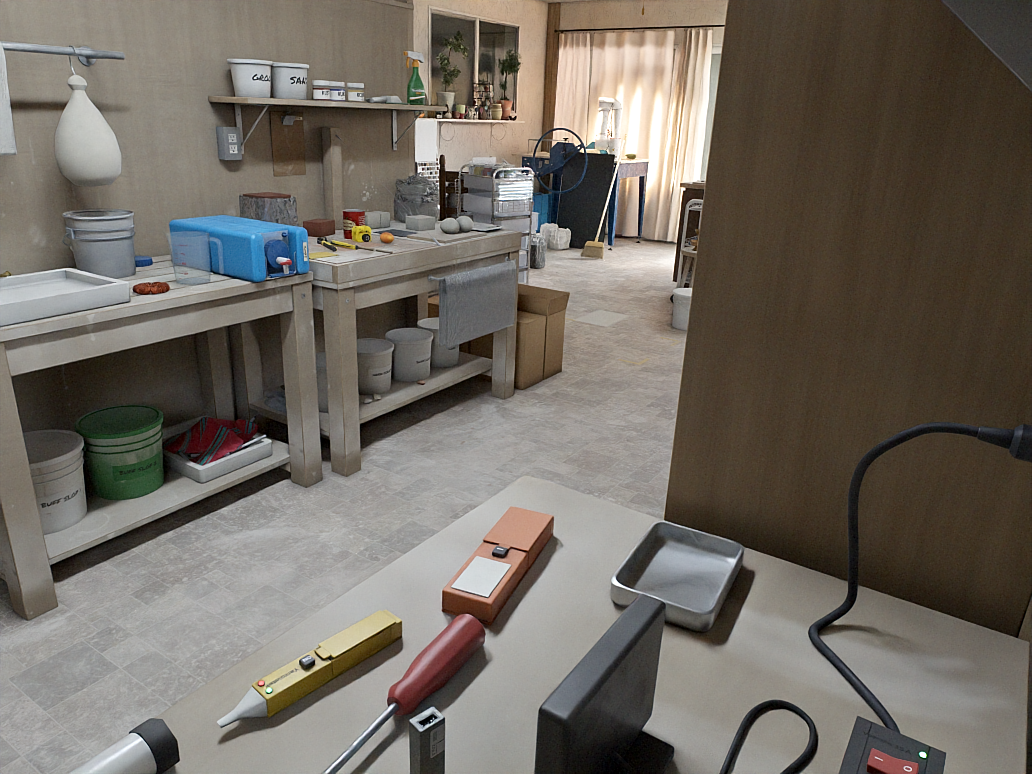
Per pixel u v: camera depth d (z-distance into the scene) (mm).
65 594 2082
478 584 631
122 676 1793
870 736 475
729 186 694
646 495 2752
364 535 2425
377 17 3256
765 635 618
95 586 2121
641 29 7987
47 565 1979
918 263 624
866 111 616
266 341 3151
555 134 8770
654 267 7013
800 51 631
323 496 2659
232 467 2588
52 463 2113
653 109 8113
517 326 3668
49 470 2122
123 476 2354
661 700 544
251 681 548
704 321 743
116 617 1997
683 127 7876
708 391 761
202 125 2694
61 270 2132
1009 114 564
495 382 3626
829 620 626
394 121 3472
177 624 1979
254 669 559
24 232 2290
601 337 4712
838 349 679
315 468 2728
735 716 532
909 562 694
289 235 2414
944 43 574
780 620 637
